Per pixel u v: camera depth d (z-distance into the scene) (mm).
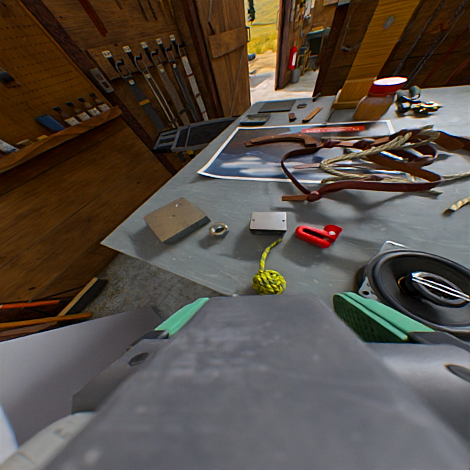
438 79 968
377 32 331
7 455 303
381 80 340
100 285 1163
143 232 282
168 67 1163
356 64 384
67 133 763
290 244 220
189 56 1264
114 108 890
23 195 774
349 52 979
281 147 380
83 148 907
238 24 1449
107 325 708
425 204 223
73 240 1033
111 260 1334
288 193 282
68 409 404
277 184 302
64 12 686
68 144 847
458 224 198
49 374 445
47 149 725
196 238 254
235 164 368
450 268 136
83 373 492
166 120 1307
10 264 821
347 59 1009
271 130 446
